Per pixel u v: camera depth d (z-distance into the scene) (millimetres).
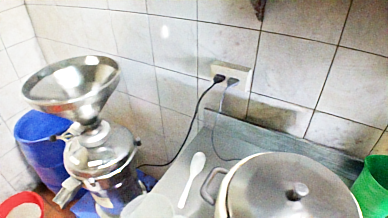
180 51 762
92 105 617
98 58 790
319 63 553
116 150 812
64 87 770
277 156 483
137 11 760
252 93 708
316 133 667
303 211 369
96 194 896
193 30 691
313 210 370
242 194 408
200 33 684
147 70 902
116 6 796
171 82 869
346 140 626
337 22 481
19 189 1403
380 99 516
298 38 548
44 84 719
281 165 456
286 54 586
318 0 476
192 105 880
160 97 954
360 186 488
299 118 670
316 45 534
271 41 587
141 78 949
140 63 900
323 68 555
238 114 785
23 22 1150
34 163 1179
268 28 573
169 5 684
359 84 527
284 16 536
